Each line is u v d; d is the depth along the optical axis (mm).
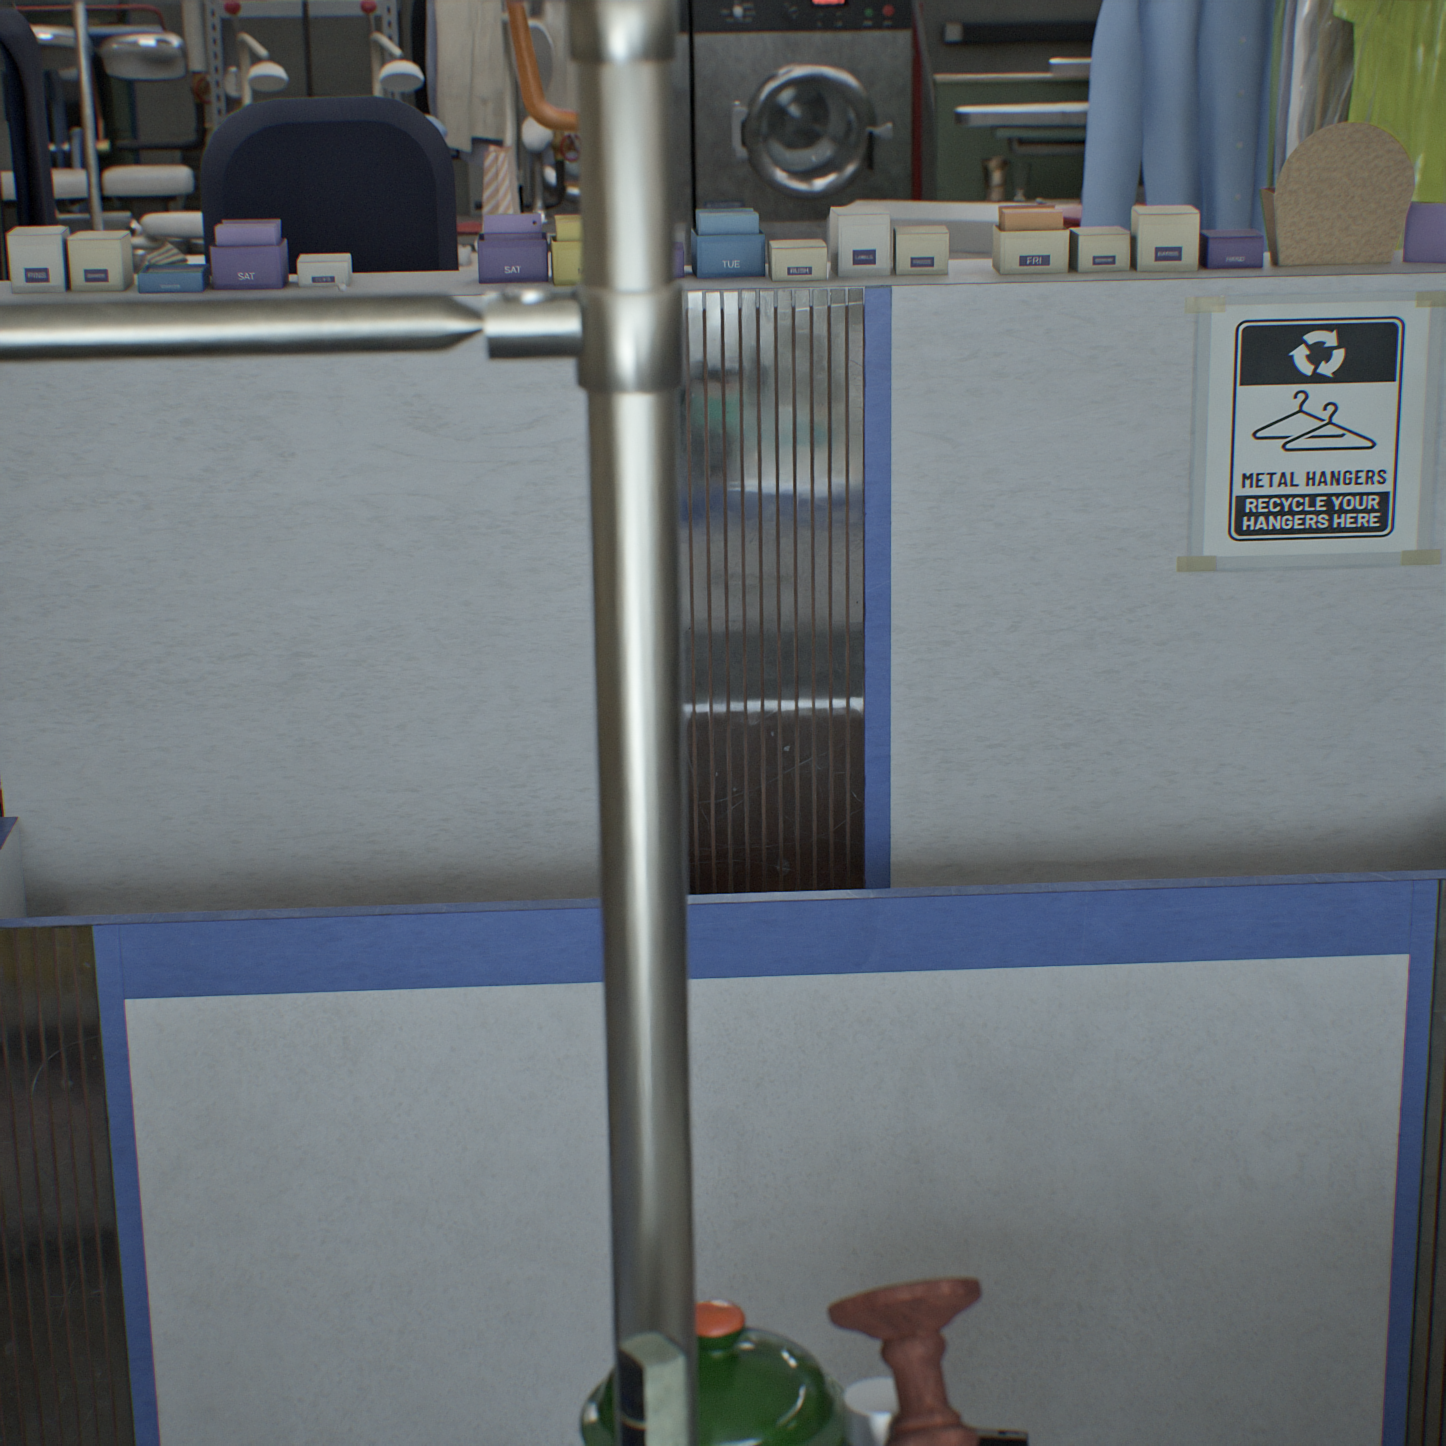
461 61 8146
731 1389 1492
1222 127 5934
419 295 1194
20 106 3744
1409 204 2882
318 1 8036
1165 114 5899
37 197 3750
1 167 6039
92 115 6007
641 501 1210
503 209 6317
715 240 2867
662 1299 1319
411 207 4176
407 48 9247
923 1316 1407
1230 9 5868
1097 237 2871
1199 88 5936
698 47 10716
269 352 1193
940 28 11833
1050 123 9109
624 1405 1249
